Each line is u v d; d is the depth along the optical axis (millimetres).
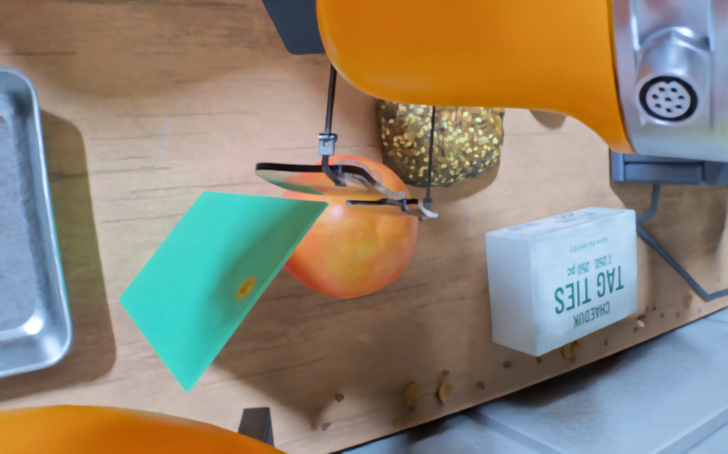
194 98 341
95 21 308
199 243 283
